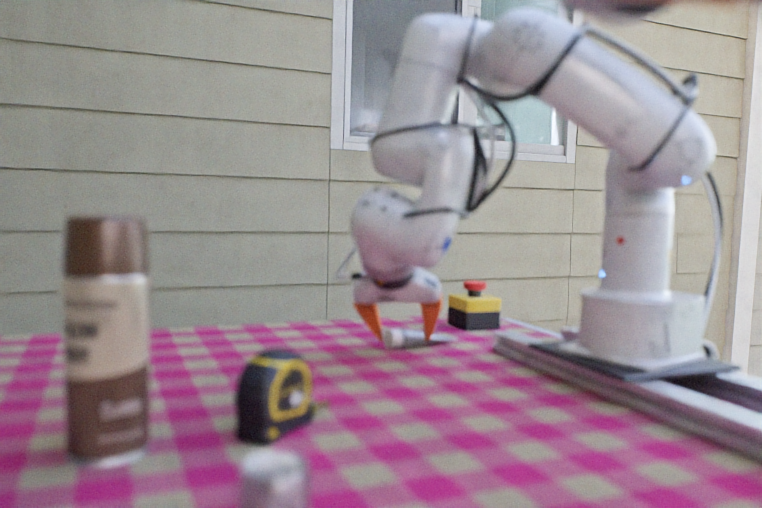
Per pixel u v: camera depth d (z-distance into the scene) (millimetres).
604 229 818
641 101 670
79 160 1664
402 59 784
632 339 771
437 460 568
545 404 734
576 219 2327
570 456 586
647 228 778
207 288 1830
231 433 618
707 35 2505
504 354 956
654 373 738
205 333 1054
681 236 2549
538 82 671
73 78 1643
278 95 1857
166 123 1745
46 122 1630
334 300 1985
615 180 800
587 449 604
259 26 1818
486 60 715
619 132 678
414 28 775
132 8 1684
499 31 682
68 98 1640
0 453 556
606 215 813
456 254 2142
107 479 513
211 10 1764
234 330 1083
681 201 2530
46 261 1657
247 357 907
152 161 1735
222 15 1777
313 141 1912
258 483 416
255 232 1870
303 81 1884
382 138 786
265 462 452
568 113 686
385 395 751
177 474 525
